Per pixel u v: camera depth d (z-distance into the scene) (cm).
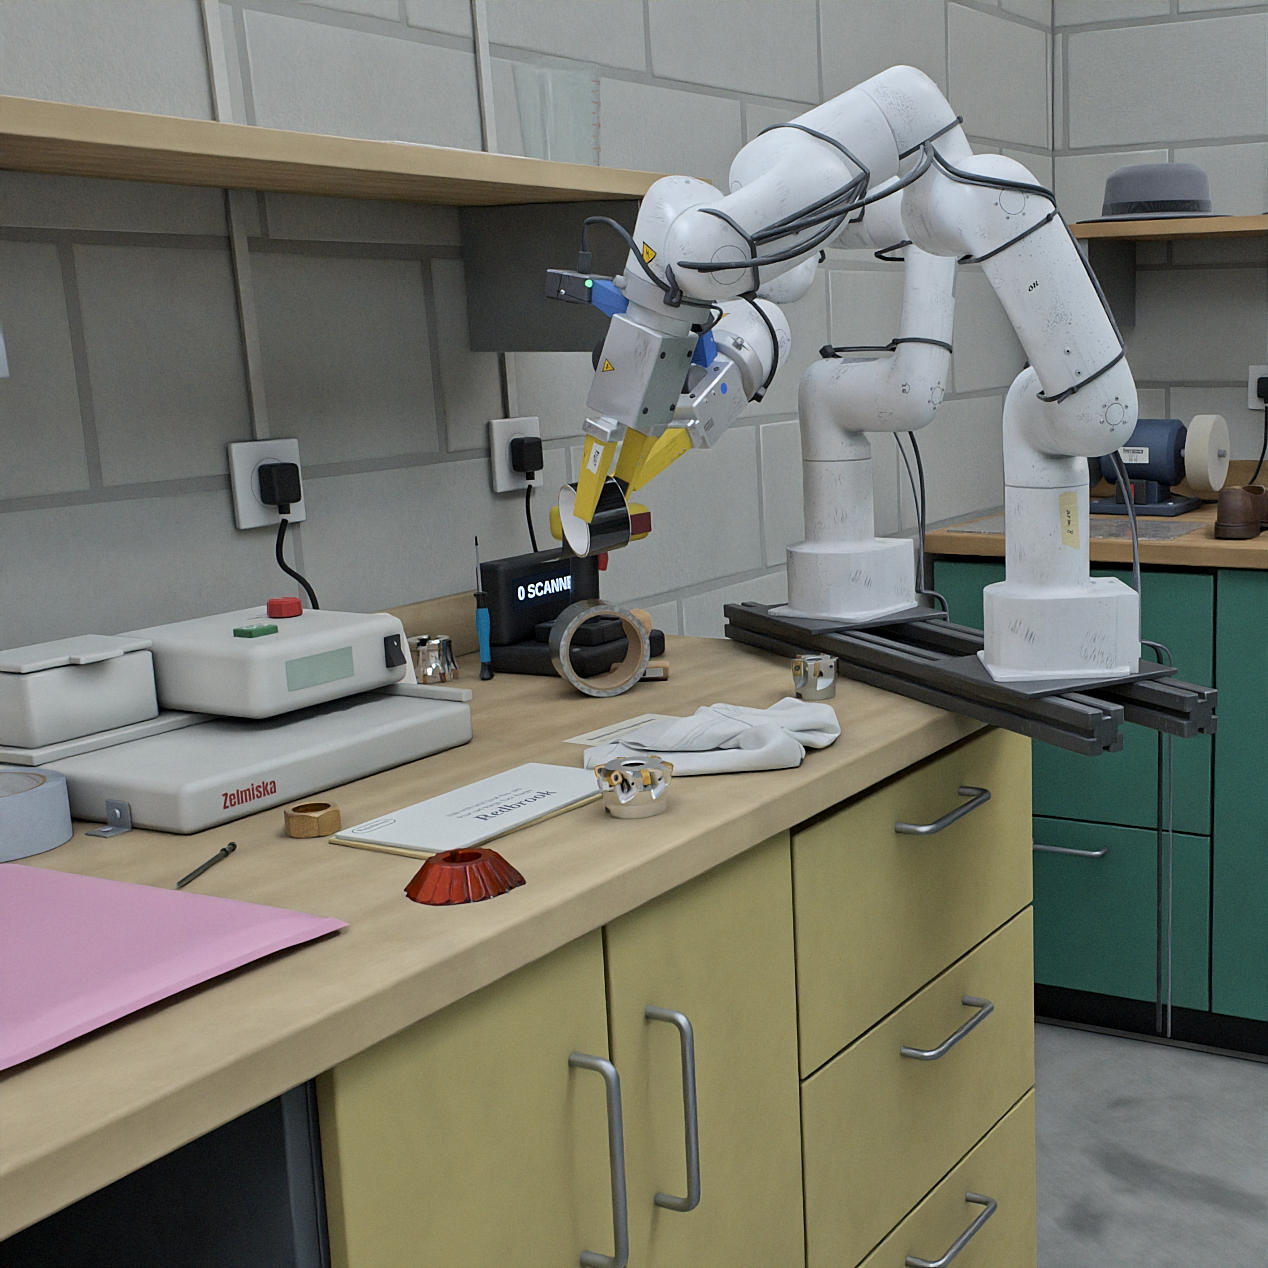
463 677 191.6
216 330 172.5
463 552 205.6
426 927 113.4
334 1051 100.9
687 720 153.7
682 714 171.8
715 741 153.3
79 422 160.0
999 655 164.3
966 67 314.3
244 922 110.3
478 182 164.6
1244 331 341.7
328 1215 105.7
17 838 129.8
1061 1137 278.8
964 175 143.9
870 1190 166.8
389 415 193.6
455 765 154.1
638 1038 130.3
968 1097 186.0
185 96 167.8
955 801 177.4
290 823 133.2
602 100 222.9
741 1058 143.7
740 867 141.3
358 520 190.6
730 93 248.5
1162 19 337.4
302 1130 103.9
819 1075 156.0
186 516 170.9
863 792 161.8
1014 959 194.6
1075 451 154.5
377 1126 106.6
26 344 155.1
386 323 192.3
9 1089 91.5
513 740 162.7
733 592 258.2
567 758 155.7
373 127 188.9
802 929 151.2
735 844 137.5
